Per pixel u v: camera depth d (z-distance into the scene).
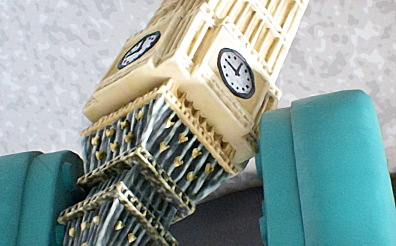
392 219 0.103
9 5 0.205
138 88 0.120
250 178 0.213
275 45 0.135
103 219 0.106
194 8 0.125
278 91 0.129
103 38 0.203
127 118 0.116
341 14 0.187
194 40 0.121
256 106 0.123
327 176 0.103
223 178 0.117
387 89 0.193
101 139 0.118
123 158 0.111
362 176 0.103
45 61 0.210
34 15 0.204
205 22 0.124
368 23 0.186
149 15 0.197
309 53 0.193
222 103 0.118
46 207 0.110
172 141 0.114
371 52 0.189
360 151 0.106
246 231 0.201
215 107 0.118
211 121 0.120
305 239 0.099
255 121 0.123
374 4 0.184
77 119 0.216
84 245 0.104
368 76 0.192
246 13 0.133
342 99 0.112
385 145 0.200
